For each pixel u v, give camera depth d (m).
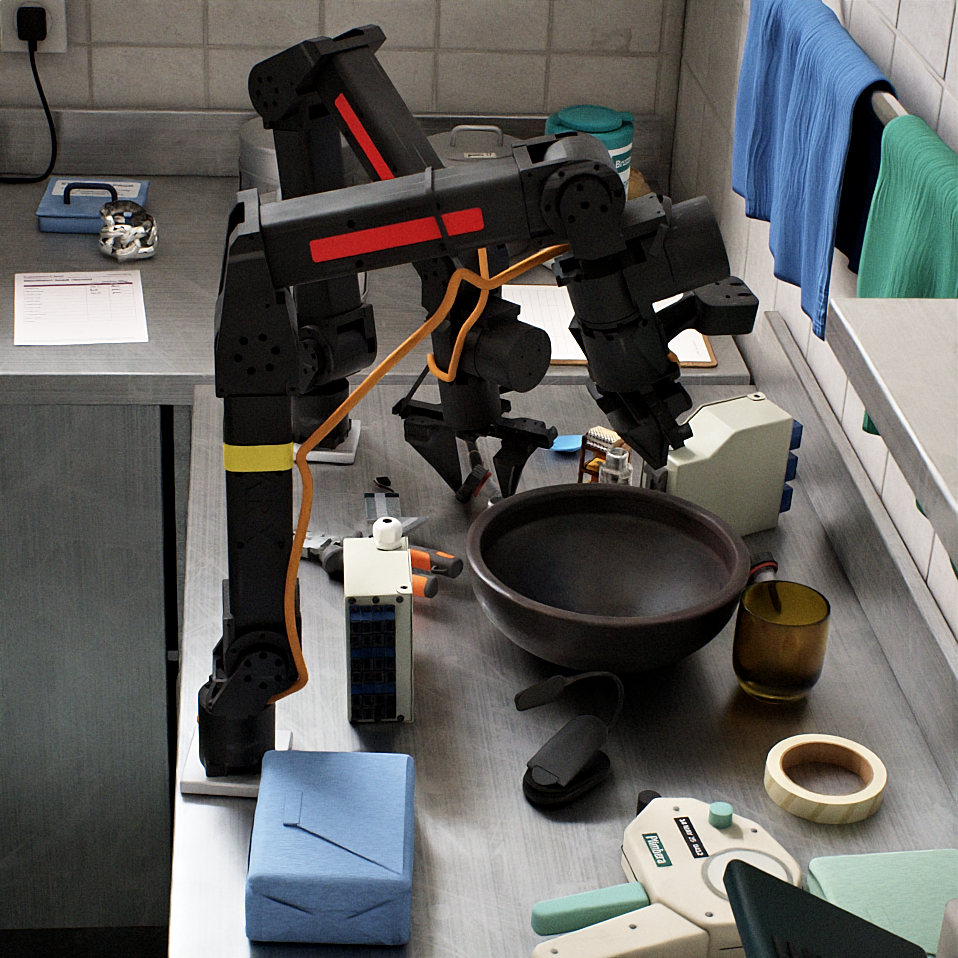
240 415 1.564
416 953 1.549
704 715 1.834
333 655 1.890
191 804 1.692
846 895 1.550
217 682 1.700
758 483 2.088
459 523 2.109
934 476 0.991
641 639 1.791
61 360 2.394
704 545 1.953
